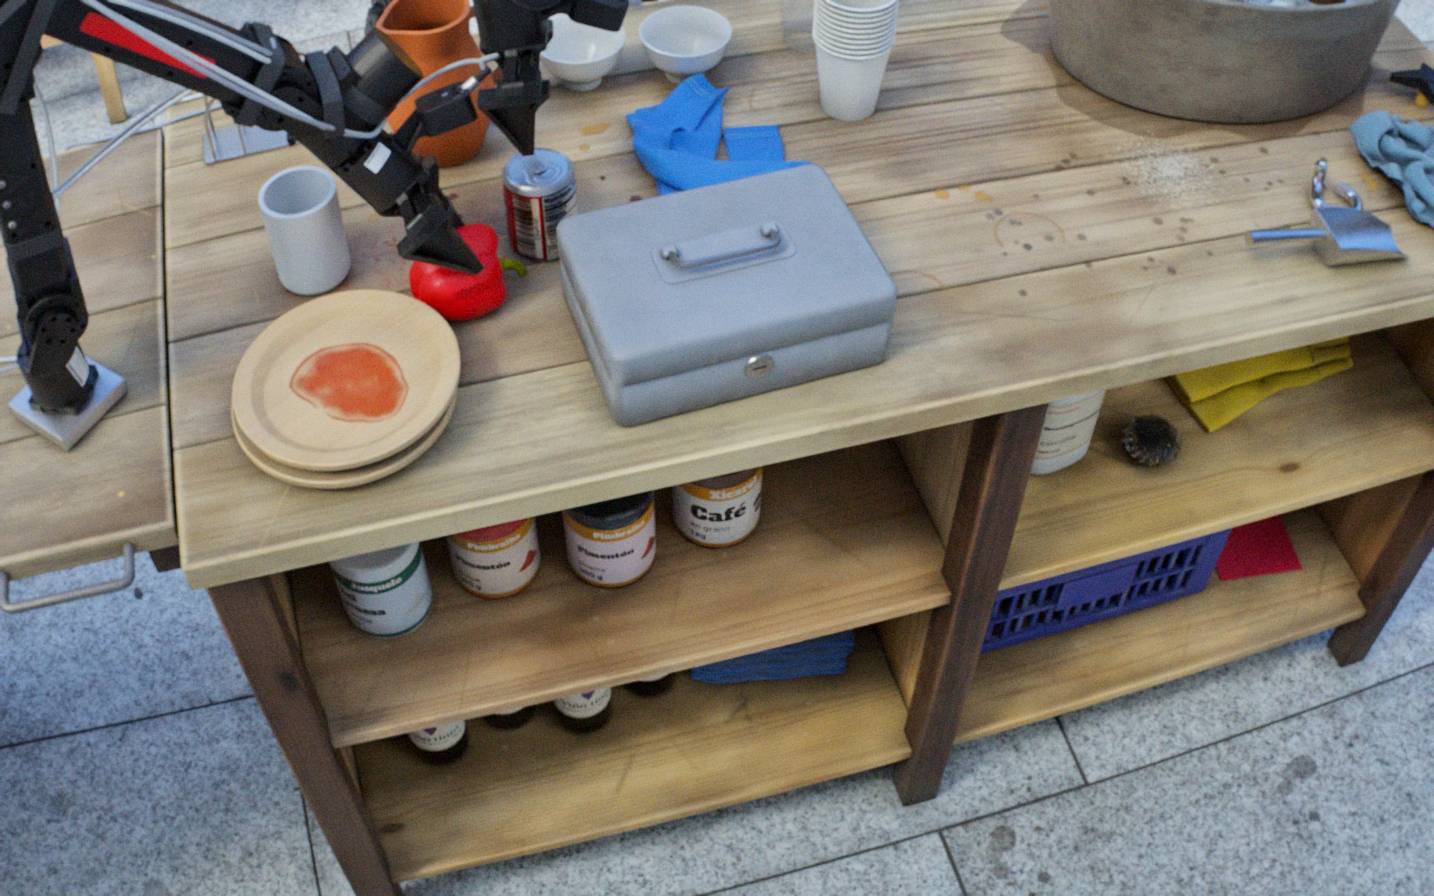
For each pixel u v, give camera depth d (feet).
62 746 6.618
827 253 4.164
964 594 5.230
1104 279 4.551
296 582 5.291
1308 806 6.522
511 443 4.098
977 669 6.480
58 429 4.036
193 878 6.228
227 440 4.091
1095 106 5.123
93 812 6.405
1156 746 6.745
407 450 3.984
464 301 4.275
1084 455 5.721
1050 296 4.496
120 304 4.448
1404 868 6.292
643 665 5.106
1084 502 5.575
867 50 4.749
